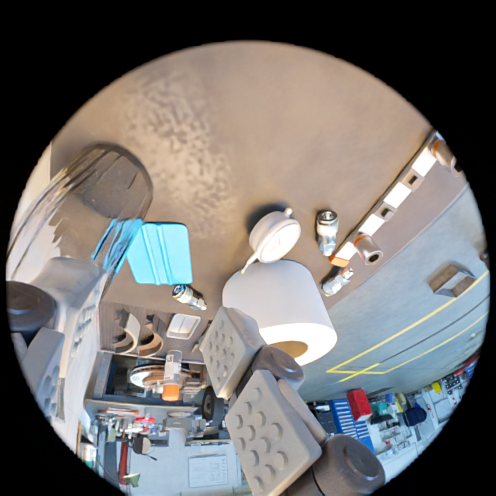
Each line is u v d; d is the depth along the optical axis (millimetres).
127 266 279
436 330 3412
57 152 160
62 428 705
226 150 187
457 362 6653
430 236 1643
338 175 214
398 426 8511
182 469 4485
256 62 136
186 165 193
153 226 232
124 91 138
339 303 2281
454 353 5256
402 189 222
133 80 133
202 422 1572
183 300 309
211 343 65
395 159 203
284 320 232
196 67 134
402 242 298
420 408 9235
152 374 1010
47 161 296
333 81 148
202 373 1119
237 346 54
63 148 159
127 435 2263
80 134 155
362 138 186
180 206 224
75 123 146
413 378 6845
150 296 332
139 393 2835
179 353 919
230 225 249
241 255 287
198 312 380
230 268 303
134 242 245
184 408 1446
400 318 2783
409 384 7795
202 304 332
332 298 391
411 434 8908
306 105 163
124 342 757
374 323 2784
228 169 200
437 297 2478
